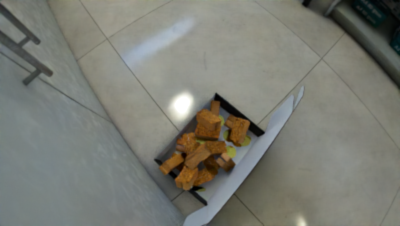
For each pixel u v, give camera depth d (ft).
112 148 1.375
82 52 2.605
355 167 2.269
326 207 2.077
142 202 1.116
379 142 2.417
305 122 2.447
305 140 2.363
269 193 2.120
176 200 2.038
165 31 2.797
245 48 2.775
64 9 2.920
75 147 0.829
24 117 0.563
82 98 1.487
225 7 3.051
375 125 2.510
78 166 0.737
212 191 2.094
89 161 0.872
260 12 3.072
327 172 2.232
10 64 0.643
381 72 2.893
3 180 0.326
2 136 0.403
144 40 2.722
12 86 0.583
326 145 2.356
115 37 2.721
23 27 0.709
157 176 2.114
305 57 2.814
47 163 0.543
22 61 0.774
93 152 0.996
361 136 2.431
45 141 0.613
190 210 2.010
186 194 2.069
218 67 2.632
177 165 1.864
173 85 2.502
